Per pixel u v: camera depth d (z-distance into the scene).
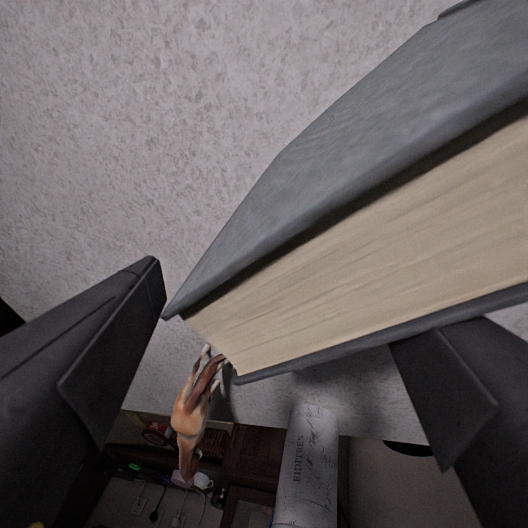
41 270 0.478
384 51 0.207
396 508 1.386
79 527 1.723
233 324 0.093
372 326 0.076
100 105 0.284
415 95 0.070
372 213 0.059
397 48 0.204
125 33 0.242
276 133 0.258
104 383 0.064
